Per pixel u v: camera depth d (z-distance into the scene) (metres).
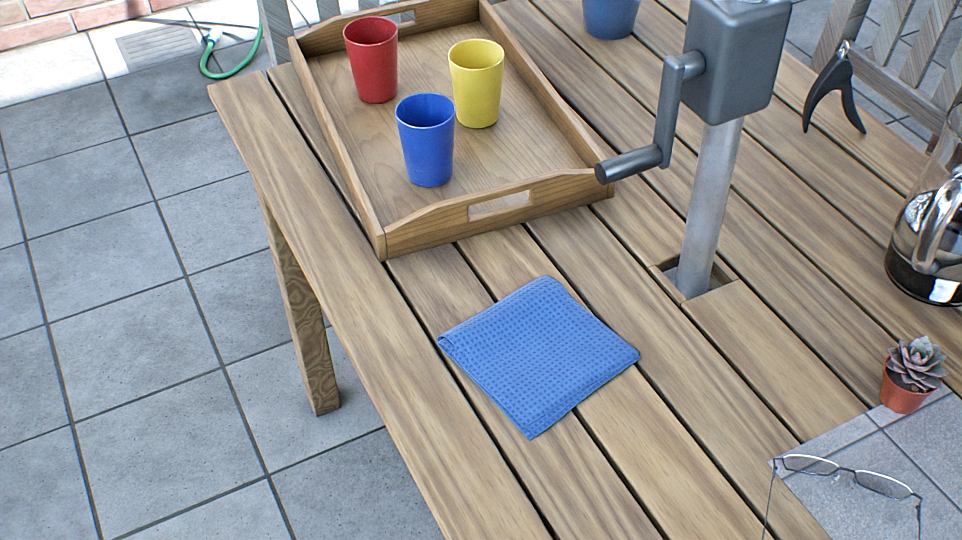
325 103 1.346
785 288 1.092
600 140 1.290
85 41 2.861
